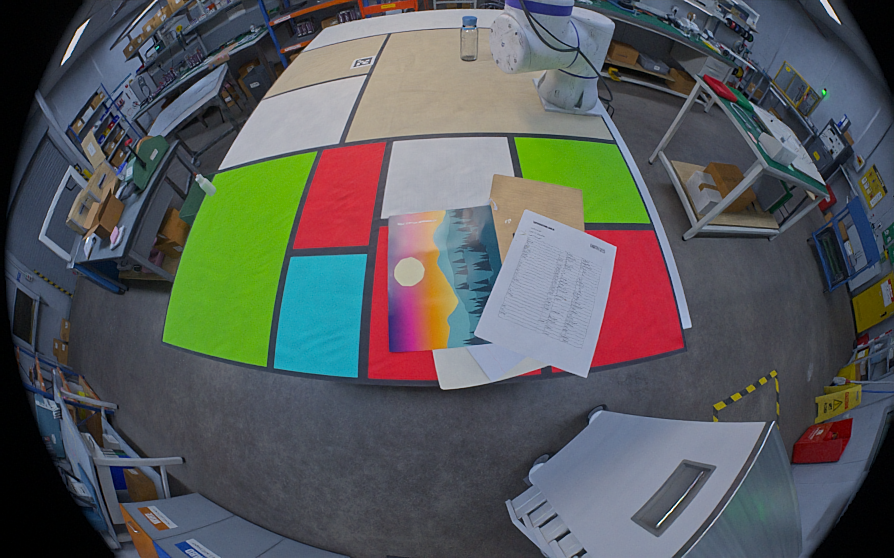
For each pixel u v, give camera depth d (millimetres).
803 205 1805
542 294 480
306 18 1863
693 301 1335
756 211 1438
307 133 696
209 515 589
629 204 575
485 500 947
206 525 489
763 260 1447
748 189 1273
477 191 584
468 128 677
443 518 903
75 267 635
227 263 514
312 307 474
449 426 1111
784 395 941
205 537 394
